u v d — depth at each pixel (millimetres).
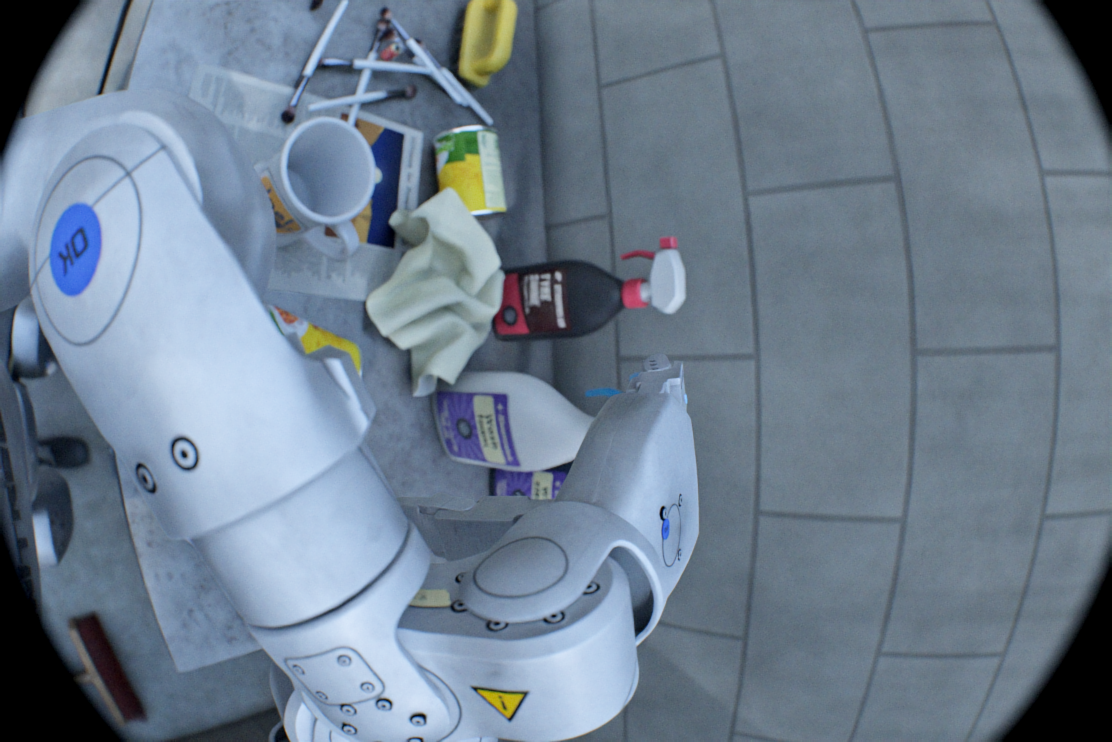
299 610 99
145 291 82
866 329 543
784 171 588
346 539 108
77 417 811
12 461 155
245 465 91
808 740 567
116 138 79
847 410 561
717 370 660
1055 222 379
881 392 534
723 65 618
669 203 685
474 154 571
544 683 112
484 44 628
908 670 489
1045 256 393
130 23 816
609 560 146
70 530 421
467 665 114
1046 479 396
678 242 682
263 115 426
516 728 117
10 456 153
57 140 80
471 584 133
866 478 546
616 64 714
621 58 709
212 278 89
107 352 81
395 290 565
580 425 507
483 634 117
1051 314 394
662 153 685
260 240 128
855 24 500
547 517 160
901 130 491
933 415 495
